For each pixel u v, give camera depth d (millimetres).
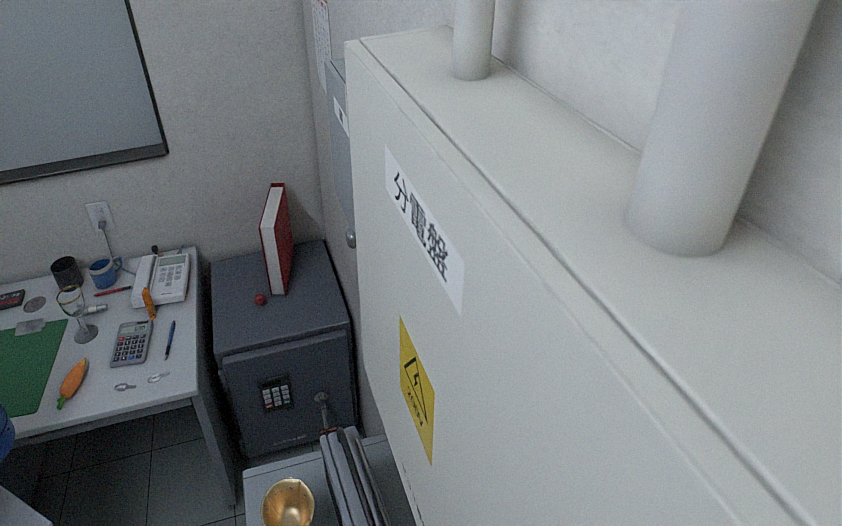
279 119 1736
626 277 235
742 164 216
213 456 1580
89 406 1362
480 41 419
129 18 1478
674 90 219
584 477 233
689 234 236
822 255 229
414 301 462
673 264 240
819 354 195
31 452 1848
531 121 368
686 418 180
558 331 233
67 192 1701
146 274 1676
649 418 183
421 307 443
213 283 1826
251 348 1593
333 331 1628
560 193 293
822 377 187
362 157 568
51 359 1501
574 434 235
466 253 323
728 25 193
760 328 207
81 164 1669
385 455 1015
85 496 1822
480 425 352
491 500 357
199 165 1755
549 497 270
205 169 1767
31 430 1322
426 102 409
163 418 2052
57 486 1860
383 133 465
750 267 234
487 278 298
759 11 186
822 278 226
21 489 1741
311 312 1673
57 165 1678
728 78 201
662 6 289
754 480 162
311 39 1510
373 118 491
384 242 536
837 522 149
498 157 331
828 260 227
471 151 340
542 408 260
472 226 306
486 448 349
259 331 1625
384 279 567
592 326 217
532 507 293
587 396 219
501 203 293
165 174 1745
